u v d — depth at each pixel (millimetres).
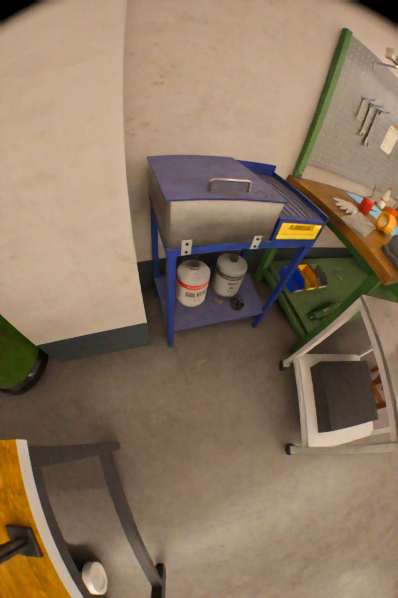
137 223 952
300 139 690
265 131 649
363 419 775
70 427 911
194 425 1014
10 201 315
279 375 1205
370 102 403
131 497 774
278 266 1439
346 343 1383
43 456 299
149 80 382
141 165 695
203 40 259
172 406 1054
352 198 920
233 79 421
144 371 1134
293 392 1155
